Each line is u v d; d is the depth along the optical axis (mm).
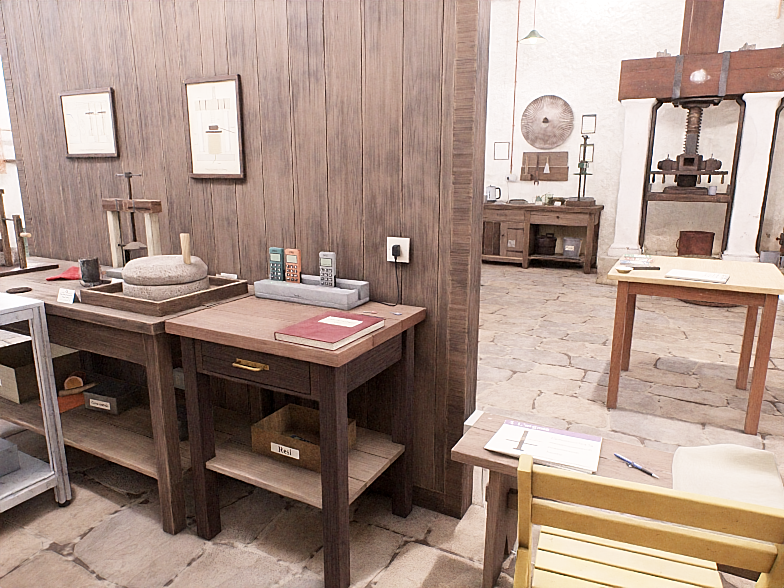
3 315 1859
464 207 1807
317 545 1915
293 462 1855
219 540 1943
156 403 1855
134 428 2289
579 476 909
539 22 7051
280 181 2145
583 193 7038
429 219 1877
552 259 6994
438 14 1726
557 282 6338
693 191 5824
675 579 1155
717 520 856
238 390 2486
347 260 2068
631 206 6078
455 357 1930
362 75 1891
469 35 1691
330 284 1988
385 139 1897
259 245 2260
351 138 1959
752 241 5614
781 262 5385
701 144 6474
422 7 1746
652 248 6938
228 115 2191
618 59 6710
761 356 2624
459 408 1962
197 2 2168
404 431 1980
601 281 6230
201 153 2299
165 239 2520
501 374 3504
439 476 2061
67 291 2003
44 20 2624
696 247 5942
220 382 2532
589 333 4376
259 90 2108
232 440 2027
